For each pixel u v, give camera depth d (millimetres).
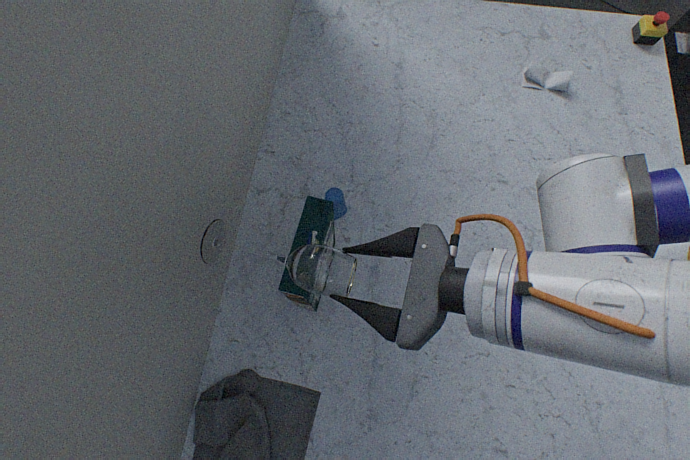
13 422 378
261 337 910
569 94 1126
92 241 454
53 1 356
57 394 432
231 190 910
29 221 363
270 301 938
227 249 941
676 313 245
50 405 424
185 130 643
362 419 847
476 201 1017
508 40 1198
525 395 857
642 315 255
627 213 382
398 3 1259
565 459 813
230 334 913
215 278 886
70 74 387
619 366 276
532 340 308
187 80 626
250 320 924
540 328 298
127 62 472
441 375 874
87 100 415
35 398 401
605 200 391
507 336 321
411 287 404
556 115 1102
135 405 607
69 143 398
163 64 550
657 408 843
